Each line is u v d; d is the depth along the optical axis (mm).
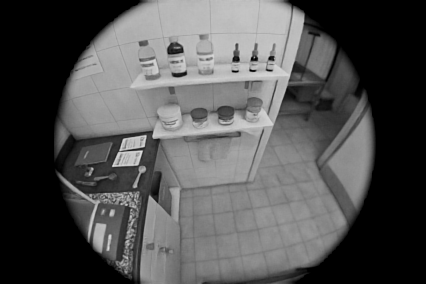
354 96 3027
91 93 656
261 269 1030
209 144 939
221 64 636
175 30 521
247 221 1311
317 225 1233
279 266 1032
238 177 1498
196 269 1050
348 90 2107
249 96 792
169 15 477
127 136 859
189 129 735
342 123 2282
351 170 1183
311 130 2165
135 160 727
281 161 1777
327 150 1531
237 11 491
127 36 506
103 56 542
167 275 703
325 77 1845
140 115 802
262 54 628
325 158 1558
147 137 846
